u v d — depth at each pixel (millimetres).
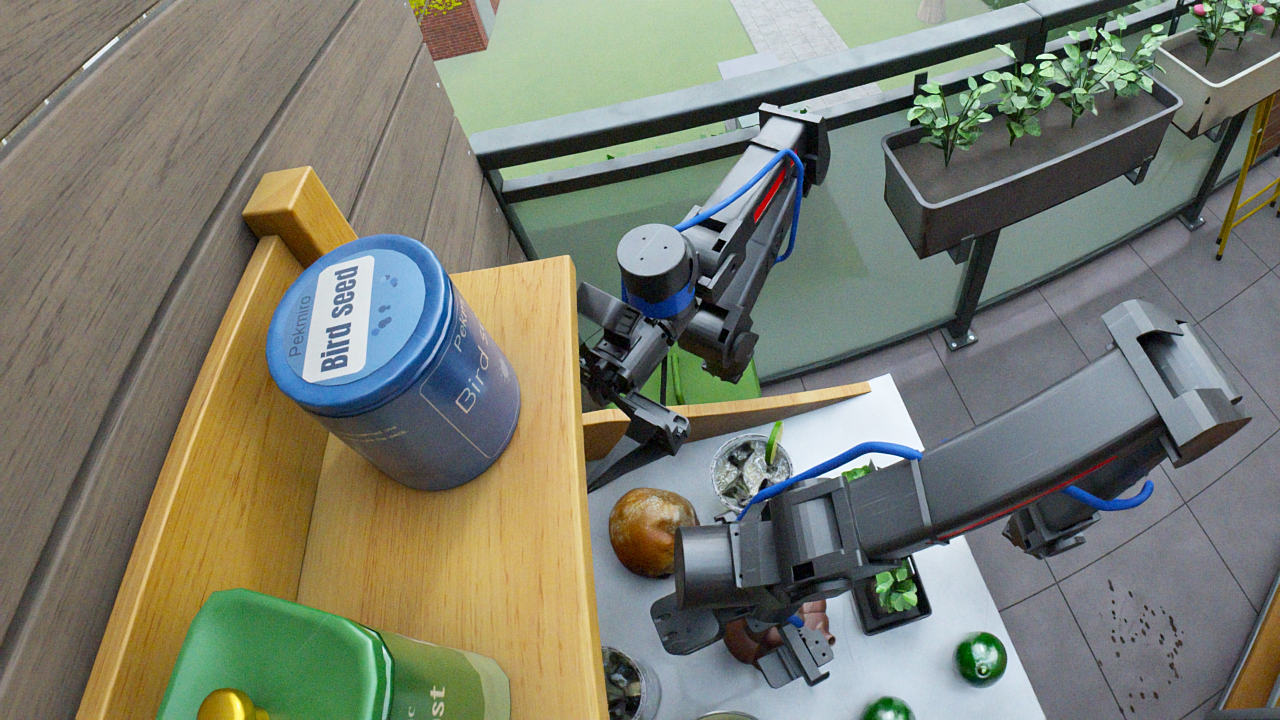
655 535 452
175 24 284
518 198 897
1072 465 213
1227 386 217
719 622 296
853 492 277
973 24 935
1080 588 769
